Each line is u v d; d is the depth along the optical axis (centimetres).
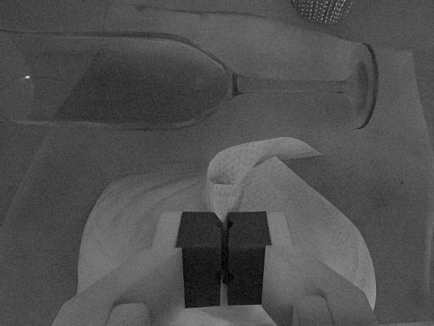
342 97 29.8
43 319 19.8
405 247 24.7
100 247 18.2
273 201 13.5
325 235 14.2
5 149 23.9
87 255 19.2
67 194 23.1
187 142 26.0
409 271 24.0
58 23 29.2
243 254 8.4
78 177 23.7
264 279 8.7
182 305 8.7
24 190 22.7
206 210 10.0
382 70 31.7
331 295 7.0
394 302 23.0
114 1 31.1
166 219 8.9
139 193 16.1
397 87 31.1
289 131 27.6
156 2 31.7
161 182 16.1
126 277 7.0
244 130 27.1
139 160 24.8
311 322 6.4
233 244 8.3
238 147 9.9
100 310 6.2
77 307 6.2
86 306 6.2
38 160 23.8
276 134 27.3
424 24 35.4
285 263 7.9
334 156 27.2
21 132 24.6
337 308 6.7
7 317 19.7
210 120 27.0
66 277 21.0
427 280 23.9
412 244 24.9
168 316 8.2
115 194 18.1
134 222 14.4
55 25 29.0
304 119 28.3
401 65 32.3
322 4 31.3
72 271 21.1
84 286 19.6
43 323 19.7
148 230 13.5
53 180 23.3
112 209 16.8
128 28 29.9
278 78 29.7
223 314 12.9
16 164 23.6
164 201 13.6
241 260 8.5
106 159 24.5
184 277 8.4
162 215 9.0
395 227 25.3
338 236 14.7
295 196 14.7
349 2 32.1
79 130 25.2
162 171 18.9
